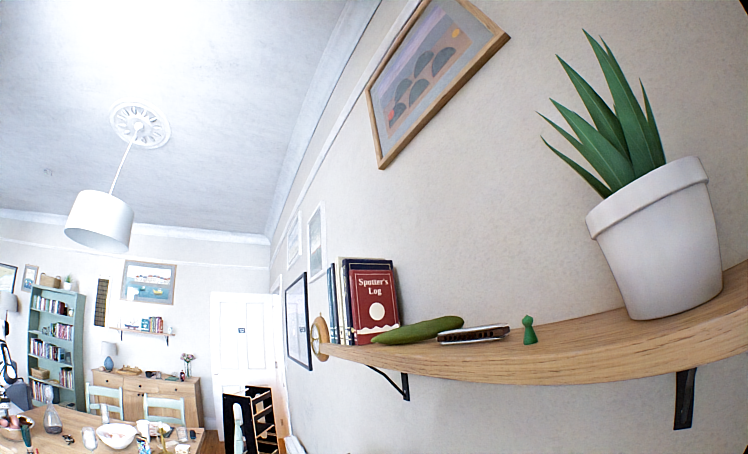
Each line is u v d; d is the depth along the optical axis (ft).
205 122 5.068
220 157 6.397
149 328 7.852
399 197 2.115
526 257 1.037
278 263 8.971
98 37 2.074
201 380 8.496
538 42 0.895
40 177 4.317
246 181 7.742
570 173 0.840
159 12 2.313
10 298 3.666
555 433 0.670
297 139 6.130
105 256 8.102
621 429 0.413
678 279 0.237
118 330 7.370
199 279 10.248
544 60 0.888
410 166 1.997
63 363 4.727
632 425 0.379
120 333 7.375
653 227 0.298
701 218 0.198
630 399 0.436
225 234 11.462
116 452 1.815
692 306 0.198
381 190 2.410
